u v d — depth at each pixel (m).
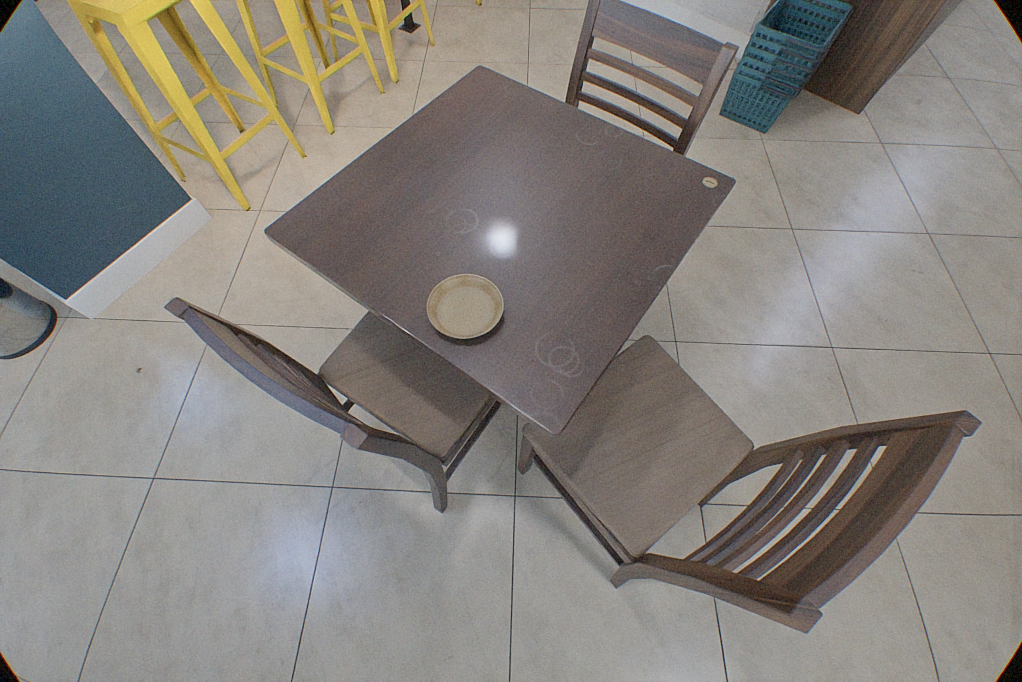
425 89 2.394
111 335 1.683
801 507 0.730
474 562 1.330
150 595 1.284
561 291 0.887
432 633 1.245
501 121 1.128
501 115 1.139
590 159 1.065
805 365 1.640
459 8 2.777
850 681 1.198
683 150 1.223
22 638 1.223
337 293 1.778
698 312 1.745
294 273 1.823
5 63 1.185
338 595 1.287
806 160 2.151
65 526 1.368
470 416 1.068
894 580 1.312
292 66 2.486
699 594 1.294
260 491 1.421
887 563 1.334
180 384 1.591
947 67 2.520
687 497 0.982
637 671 1.207
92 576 1.305
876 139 2.224
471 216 0.978
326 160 2.134
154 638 1.235
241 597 1.283
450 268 0.912
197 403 1.558
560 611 1.272
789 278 1.823
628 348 1.156
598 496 0.982
